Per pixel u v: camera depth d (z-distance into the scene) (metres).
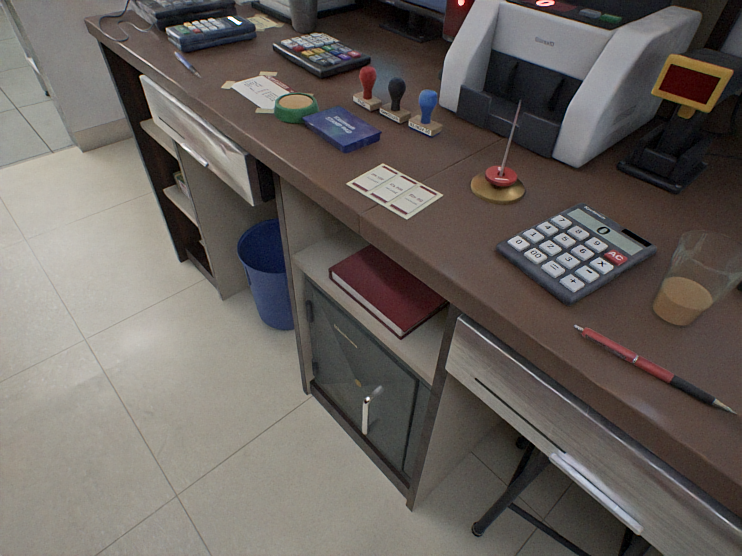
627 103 0.653
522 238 0.543
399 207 0.600
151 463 1.142
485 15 0.714
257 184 0.809
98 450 1.162
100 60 1.991
